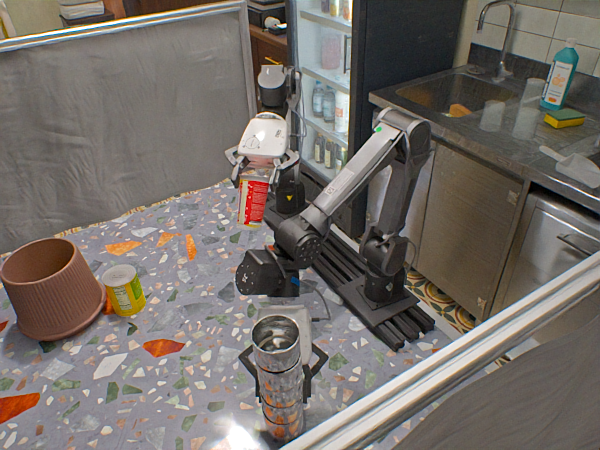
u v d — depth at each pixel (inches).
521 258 63.50
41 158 48.40
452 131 65.31
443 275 79.96
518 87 77.19
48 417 34.94
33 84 44.21
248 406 34.95
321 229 30.82
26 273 42.04
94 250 50.90
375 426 10.74
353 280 43.32
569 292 13.80
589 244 53.93
